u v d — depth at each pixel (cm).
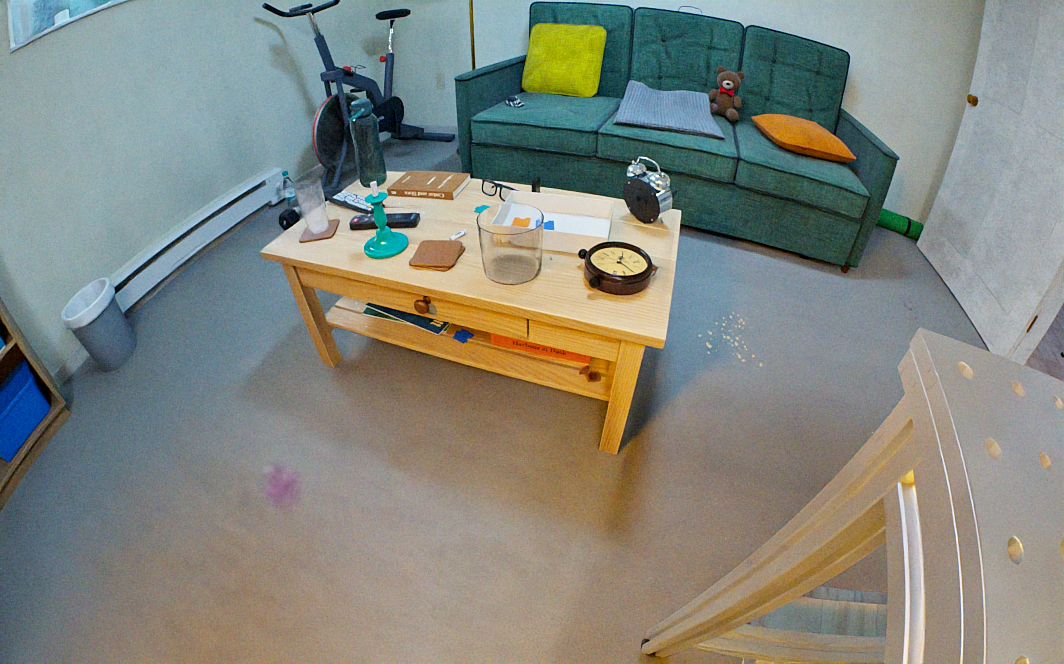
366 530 83.3
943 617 8.2
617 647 65.3
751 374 117.4
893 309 140.6
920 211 190.2
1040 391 12.5
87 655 40.6
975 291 130.9
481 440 102.5
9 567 44.3
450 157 249.4
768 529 81.4
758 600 31.2
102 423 95.3
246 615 63.9
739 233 164.2
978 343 123.2
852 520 19.9
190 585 65.6
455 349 106.2
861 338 127.9
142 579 62.7
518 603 72.8
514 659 64.0
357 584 73.6
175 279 158.6
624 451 99.8
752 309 140.0
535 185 103.4
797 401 108.8
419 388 114.8
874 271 161.7
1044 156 76.8
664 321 72.1
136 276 138.5
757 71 174.1
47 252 91.8
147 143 126.5
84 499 73.5
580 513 87.9
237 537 77.5
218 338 128.7
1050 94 63.5
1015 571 6.7
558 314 73.5
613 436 94.9
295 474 92.4
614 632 67.7
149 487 82.5
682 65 187.3
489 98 190.4
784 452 96.6
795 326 133.1
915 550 13.3
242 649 57.8
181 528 76.0
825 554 22.9
